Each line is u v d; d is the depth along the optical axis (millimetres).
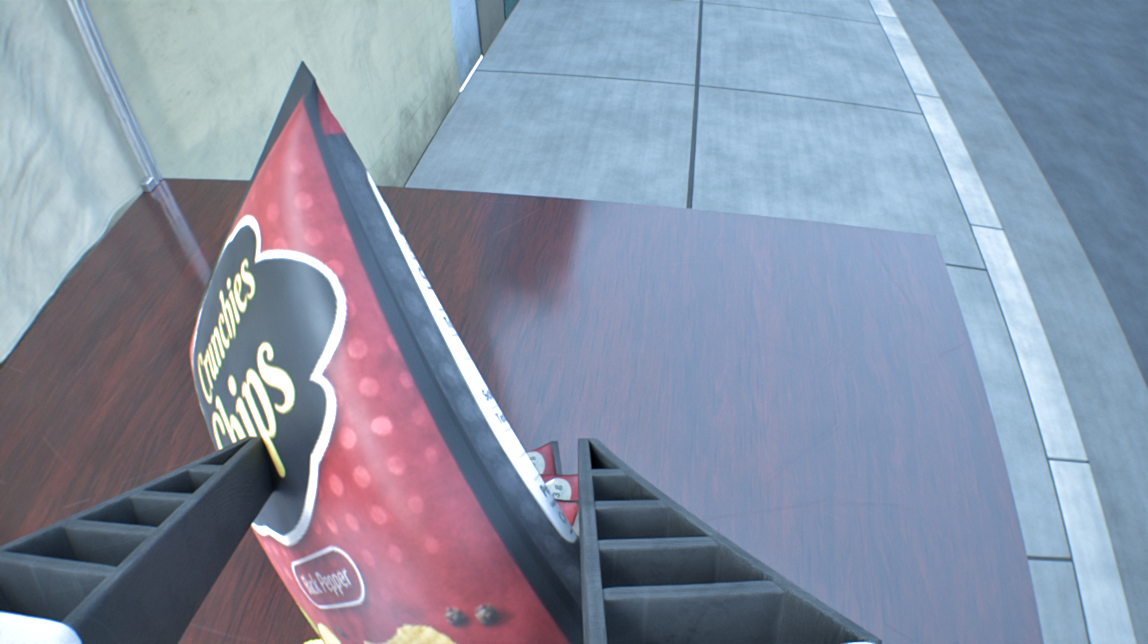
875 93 2867
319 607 148
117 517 105
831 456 655
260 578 571
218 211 945
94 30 801
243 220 128
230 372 142
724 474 645
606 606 85
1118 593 1306
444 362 125
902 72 3031
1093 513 1455
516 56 3090
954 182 2402
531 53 3110
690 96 2808
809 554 585
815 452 658
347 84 1853
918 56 3172
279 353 121
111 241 908
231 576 571
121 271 861
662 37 3228
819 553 585
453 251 870
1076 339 1855
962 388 707
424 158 2506
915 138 2611
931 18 3567
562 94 2824
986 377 1763
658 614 86
